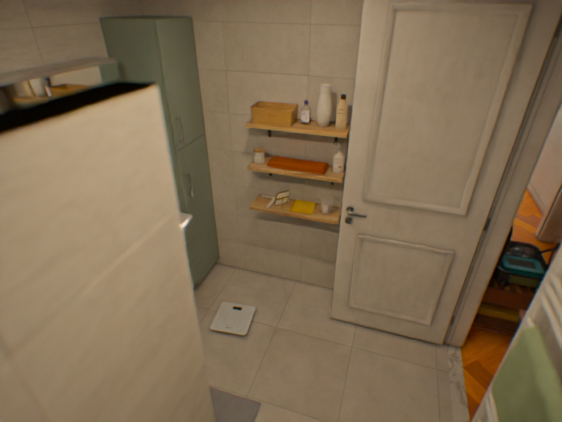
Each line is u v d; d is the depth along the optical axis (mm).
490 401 1398
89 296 647
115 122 638
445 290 2435
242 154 2814
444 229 2215
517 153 1912
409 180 2124
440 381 2451
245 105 2599
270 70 2418
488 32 1658
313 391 2382
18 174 487
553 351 1175
